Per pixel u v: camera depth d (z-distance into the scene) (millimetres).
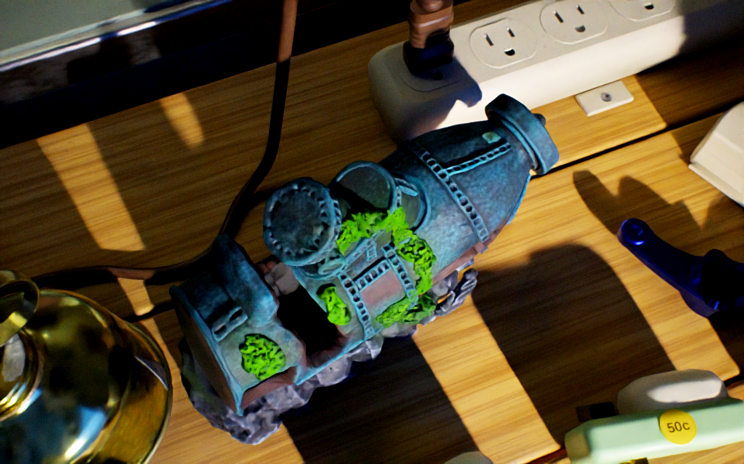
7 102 366
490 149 240
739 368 270
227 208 317
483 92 306
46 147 339
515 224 306
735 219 302
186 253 307
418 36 289
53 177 330
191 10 358
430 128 311
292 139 334
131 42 361
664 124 328
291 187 201
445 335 283
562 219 306
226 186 323
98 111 425
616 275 292
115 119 346
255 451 264
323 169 325
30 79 358
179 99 350
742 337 276
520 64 309
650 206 307
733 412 228
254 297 207
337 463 261
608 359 275
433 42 296
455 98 304
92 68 367
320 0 385
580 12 325
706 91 336
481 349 279
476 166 235
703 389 234
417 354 279
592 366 274
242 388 216
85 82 399
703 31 326
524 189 252
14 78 354
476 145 239
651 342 277
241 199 312
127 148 337
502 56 311
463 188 232
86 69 366
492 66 309
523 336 281
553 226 304
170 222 315
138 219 317
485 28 320
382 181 210
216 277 223
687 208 305
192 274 302
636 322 281
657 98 335
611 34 315
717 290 286
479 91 305
